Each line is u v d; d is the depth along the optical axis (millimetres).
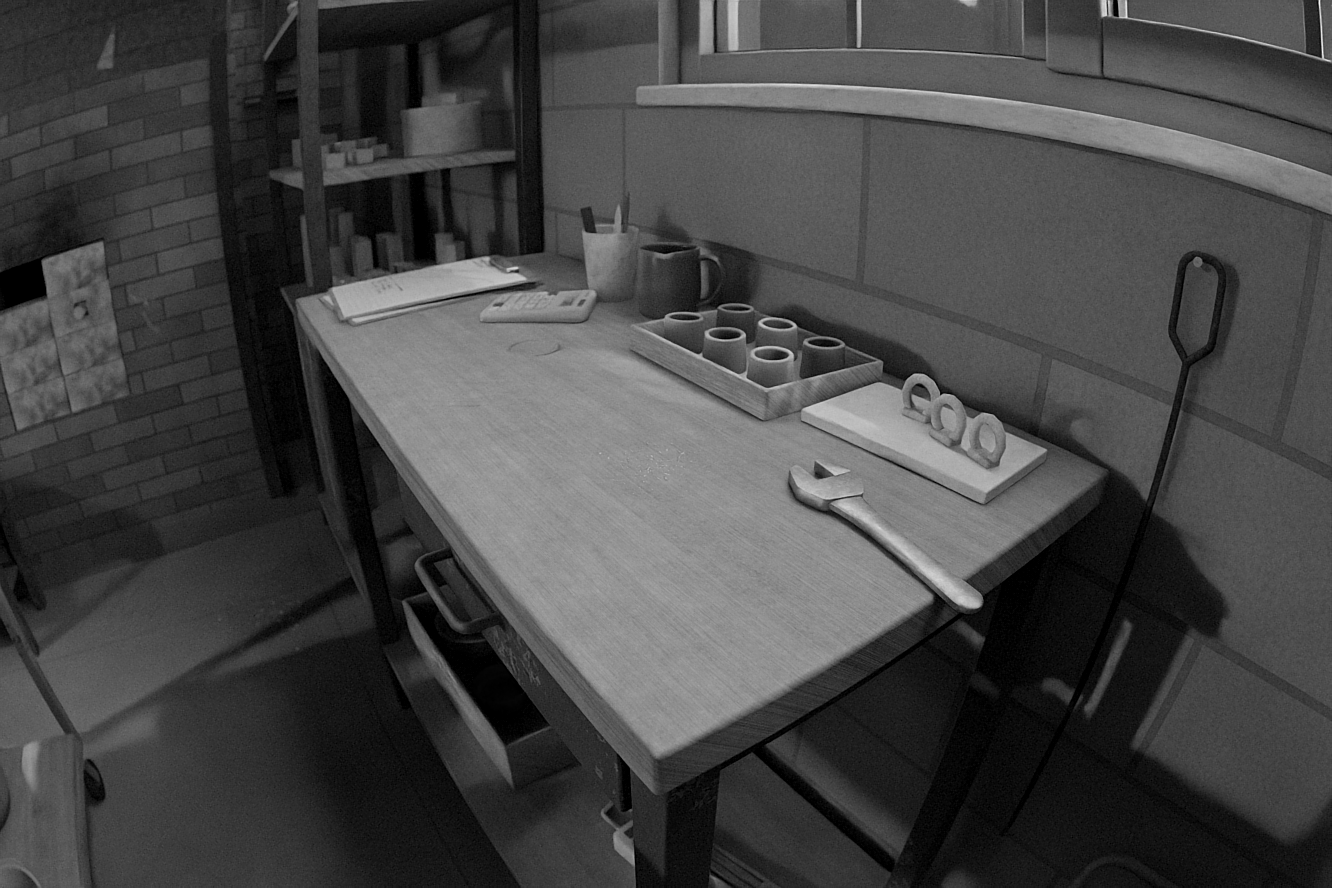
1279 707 446
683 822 405
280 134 2119
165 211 1678
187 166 1669
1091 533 625
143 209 1633
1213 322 452
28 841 788
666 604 437
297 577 1951
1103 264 552
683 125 996
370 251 1588
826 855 980
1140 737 594
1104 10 475
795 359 805
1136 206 506
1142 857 589
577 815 1068
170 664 1556
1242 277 435
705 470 590
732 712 355
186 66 1544
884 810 979
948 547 483
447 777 1350
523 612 436
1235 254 435
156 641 1627
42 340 1559
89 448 1749
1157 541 560
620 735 358
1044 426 650
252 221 2180
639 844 444
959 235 680
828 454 613
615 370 795
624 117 1110
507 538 501
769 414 673
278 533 2157
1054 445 625
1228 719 498
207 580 1902
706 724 348
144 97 1504
